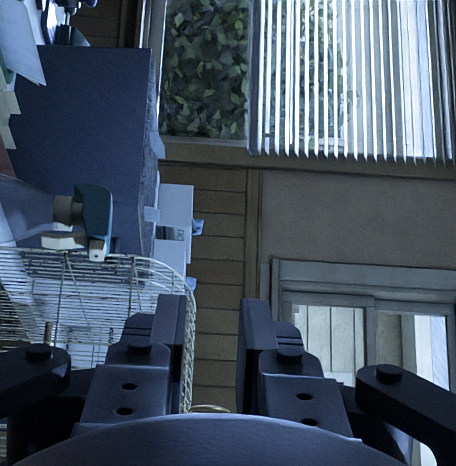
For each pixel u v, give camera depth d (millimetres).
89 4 2085
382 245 3723
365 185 3827
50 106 1689
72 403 157
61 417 157
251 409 174
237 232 3700
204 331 3529
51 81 1711
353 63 3979
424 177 3830
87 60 1732
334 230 3738
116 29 4055
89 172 1635
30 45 1448
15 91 1700
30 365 155
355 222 3757
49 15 1957
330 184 3820
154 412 127
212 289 3598
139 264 1837
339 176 3837
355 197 3802
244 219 3724
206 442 71
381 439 157
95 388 134
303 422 129
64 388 158
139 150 1656
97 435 75
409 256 3710
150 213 1686
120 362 160
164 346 169
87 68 1725
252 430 73
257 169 3810
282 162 3818
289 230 3728
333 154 3845
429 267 3695
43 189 1618
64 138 1662
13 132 1664
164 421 75
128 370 142
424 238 3745
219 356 3493
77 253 1090
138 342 166
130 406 129
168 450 70
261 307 201
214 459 68
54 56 1734
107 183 1627
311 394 138
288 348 168
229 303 3579
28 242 1778
